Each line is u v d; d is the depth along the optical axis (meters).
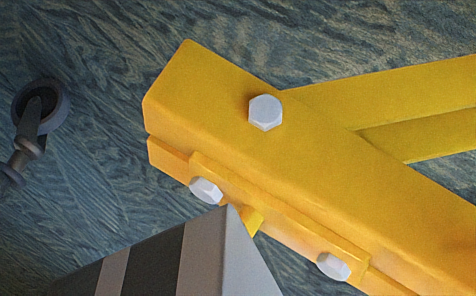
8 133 2.885
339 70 1.667
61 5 2.004
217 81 0.756
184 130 0.754
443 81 0.780
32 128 2.291
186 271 0.072
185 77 0.755
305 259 2.475
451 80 0.781
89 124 2.481
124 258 0.078
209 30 1.781
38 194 3.252
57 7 2.021
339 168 0.747
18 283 4.707
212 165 0.771
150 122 0.775
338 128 0.754
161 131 0.778
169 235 0.078
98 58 2.126
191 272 0.071
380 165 0.750
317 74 1.715
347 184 0.745
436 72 0.781
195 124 0.748
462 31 1.408
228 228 0.075
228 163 0.762
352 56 1.611
